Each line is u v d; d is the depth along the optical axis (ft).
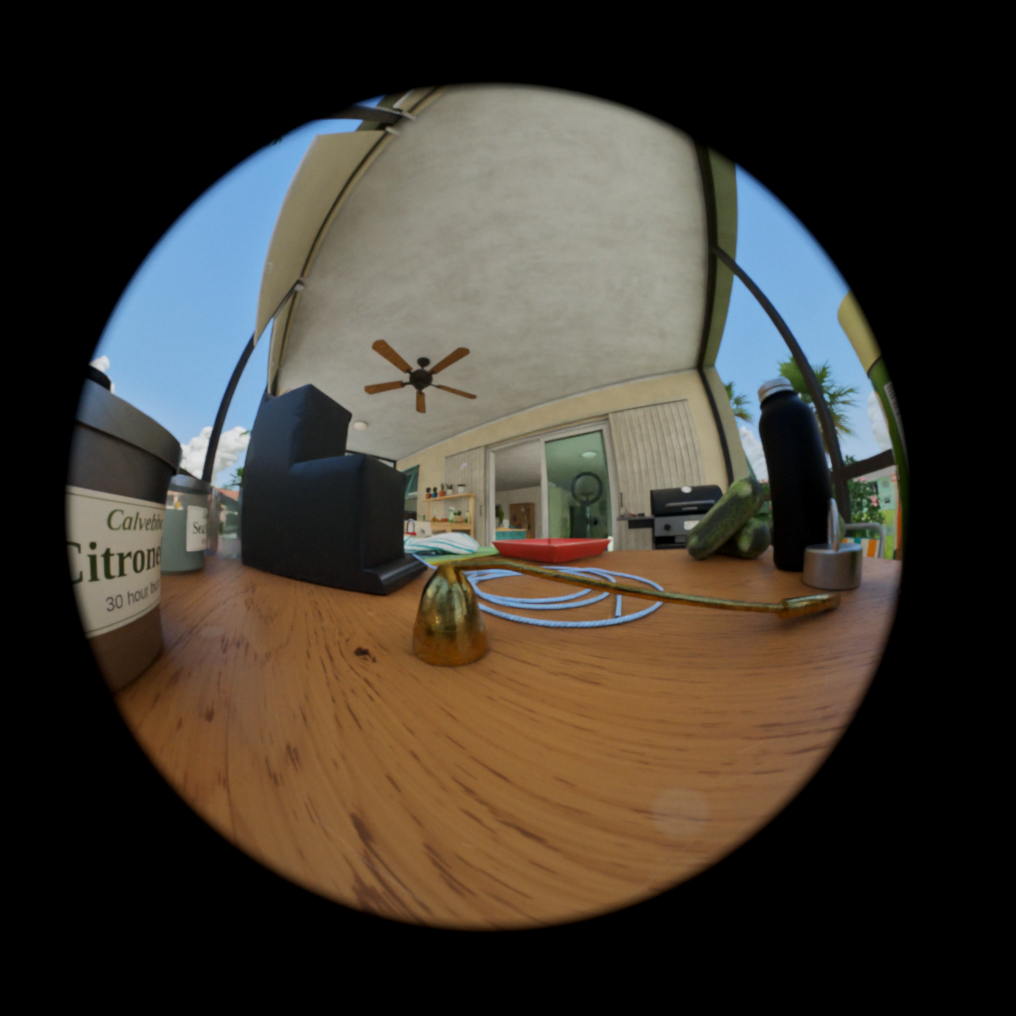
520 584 0.677
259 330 1.837
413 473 14.392
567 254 2.652
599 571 0.758
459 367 6.847
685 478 5.390
